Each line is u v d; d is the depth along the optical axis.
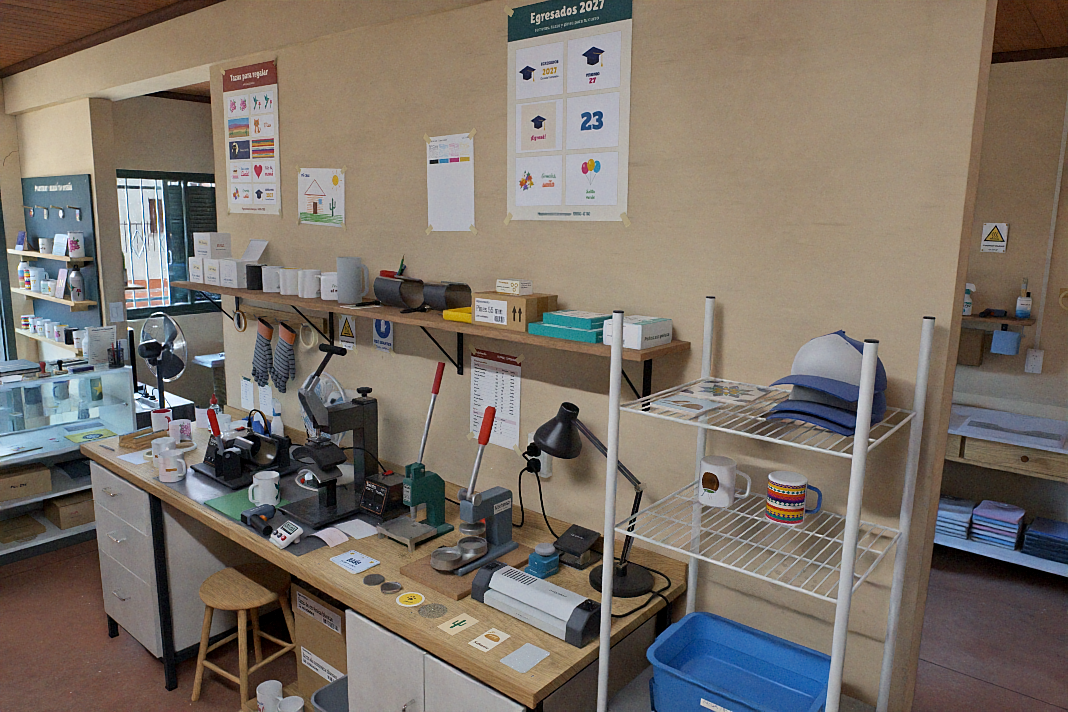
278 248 3.026
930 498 1.579
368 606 1.820
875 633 1.672
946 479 4.279
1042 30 3.370
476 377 2.384
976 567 3.940
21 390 5.187
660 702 1.601
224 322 3.389
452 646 1.652
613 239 1.989
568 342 1.830
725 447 1.856
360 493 2.464
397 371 2.638
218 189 3.276
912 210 1.515
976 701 2.824
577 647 1.655
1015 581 3.788
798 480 1.571
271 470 2.678
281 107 2.889
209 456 2.711
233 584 2.703
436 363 2.501
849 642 1.713
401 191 2.504
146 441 2.985
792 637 1.803
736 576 1.881
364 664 1.885
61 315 4.788
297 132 2.842
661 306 1.921
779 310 1.722
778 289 1.717
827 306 1.650
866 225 1.576
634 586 1.897
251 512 2.255
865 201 1.571
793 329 1.706
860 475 1.201
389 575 1.969
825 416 1.326
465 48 2.240
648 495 2.022
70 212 4.468
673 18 1.797
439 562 1.915
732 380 1.820
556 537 2.187
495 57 2.170
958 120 1.441
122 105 5.454
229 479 2.568
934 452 1.545
